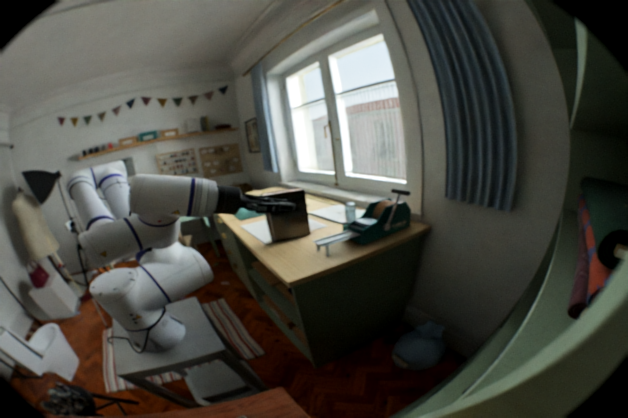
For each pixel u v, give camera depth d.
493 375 0.094
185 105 2.262
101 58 1.042
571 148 0.334
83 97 1.511
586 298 0.100
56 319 1.088
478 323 0.798
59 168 1.670
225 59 2.009
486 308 0.760
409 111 0.819
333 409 0.663
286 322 1.203
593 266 0.112
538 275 0.514
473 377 0.275
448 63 0.507
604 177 0.260
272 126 1.913
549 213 0.485
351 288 0.824
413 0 0.391
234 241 1.338
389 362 0.954
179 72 2.002
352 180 1.507
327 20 0.859
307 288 0.710
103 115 1.762
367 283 0.865
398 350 0.880
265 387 0.676
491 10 0.249
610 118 0.106
